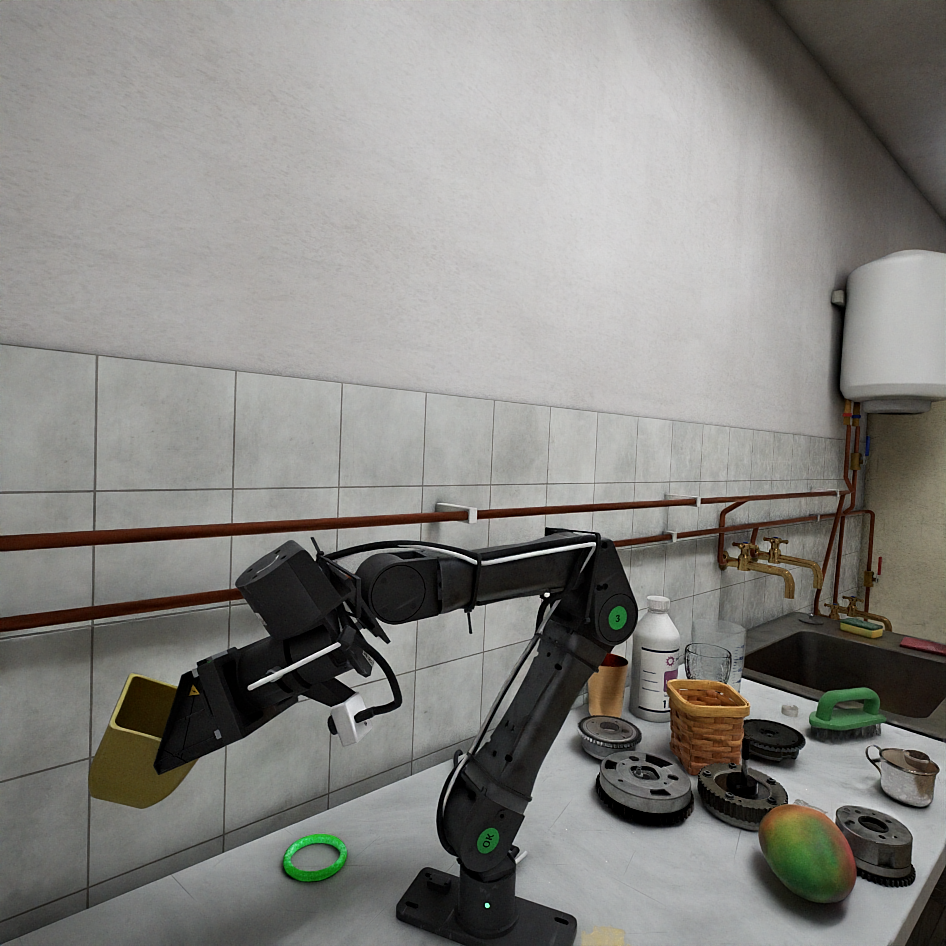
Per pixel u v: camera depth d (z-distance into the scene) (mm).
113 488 668
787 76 1777
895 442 2389
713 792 854
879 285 1976
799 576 2047
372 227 876
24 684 624
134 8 662
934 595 2293
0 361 596
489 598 602
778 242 1801
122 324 671
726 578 1682
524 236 1085
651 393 1390
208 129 720
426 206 938
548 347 1145
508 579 606
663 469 1429
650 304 1367
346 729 523
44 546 561
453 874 719
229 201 740
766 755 1002
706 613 1615
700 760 958
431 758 999
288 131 785
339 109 831
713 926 656
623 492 1324
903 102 2114
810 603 2131
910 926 699
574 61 1148
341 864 717
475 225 1007
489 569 596
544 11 1086
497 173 1033
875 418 2441
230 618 763
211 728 535
